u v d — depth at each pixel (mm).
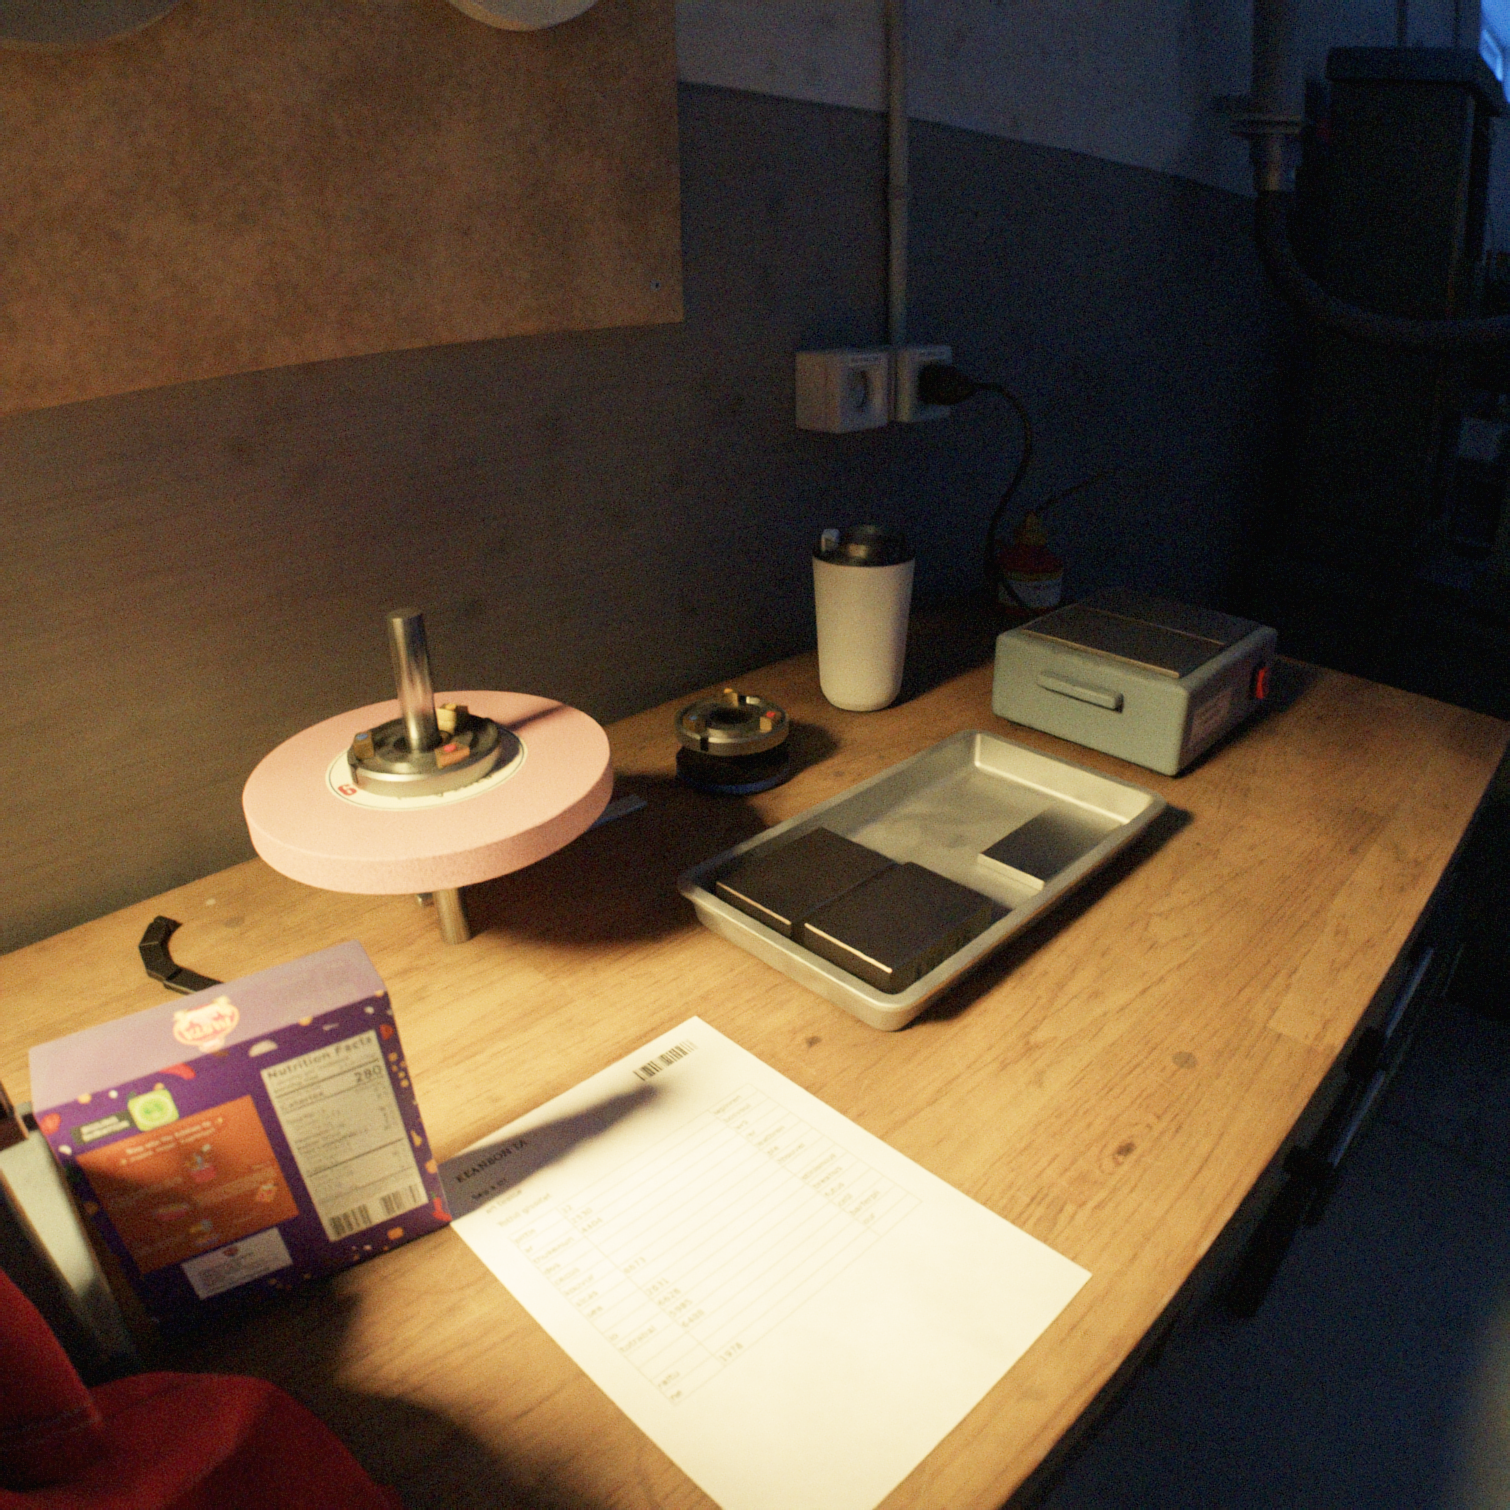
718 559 935
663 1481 306
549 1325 364
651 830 712
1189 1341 1156
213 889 646
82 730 595
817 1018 532
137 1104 311
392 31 568
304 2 525
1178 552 1639
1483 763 765
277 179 556
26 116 446
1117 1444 1038
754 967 573
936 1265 387
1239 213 1489
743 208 830
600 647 872
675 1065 501
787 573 1003
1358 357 1621
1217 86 1338
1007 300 1120
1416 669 1590
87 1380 302
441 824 492
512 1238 403
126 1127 311
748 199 831
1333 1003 516
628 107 703
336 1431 317
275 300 582
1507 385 1535
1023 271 1126
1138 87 1190
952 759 762
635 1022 532
